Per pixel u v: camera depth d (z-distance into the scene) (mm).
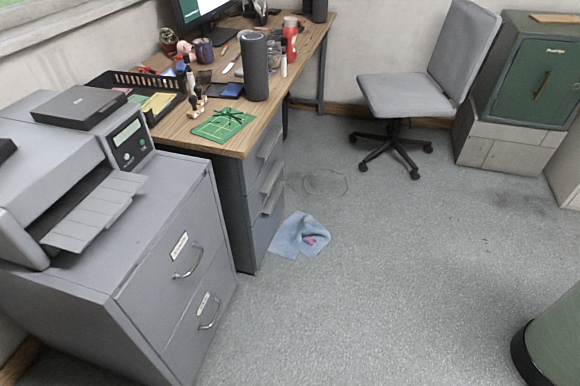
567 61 1466
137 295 720
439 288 1384
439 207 1737
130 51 1392
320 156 2087
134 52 1415
